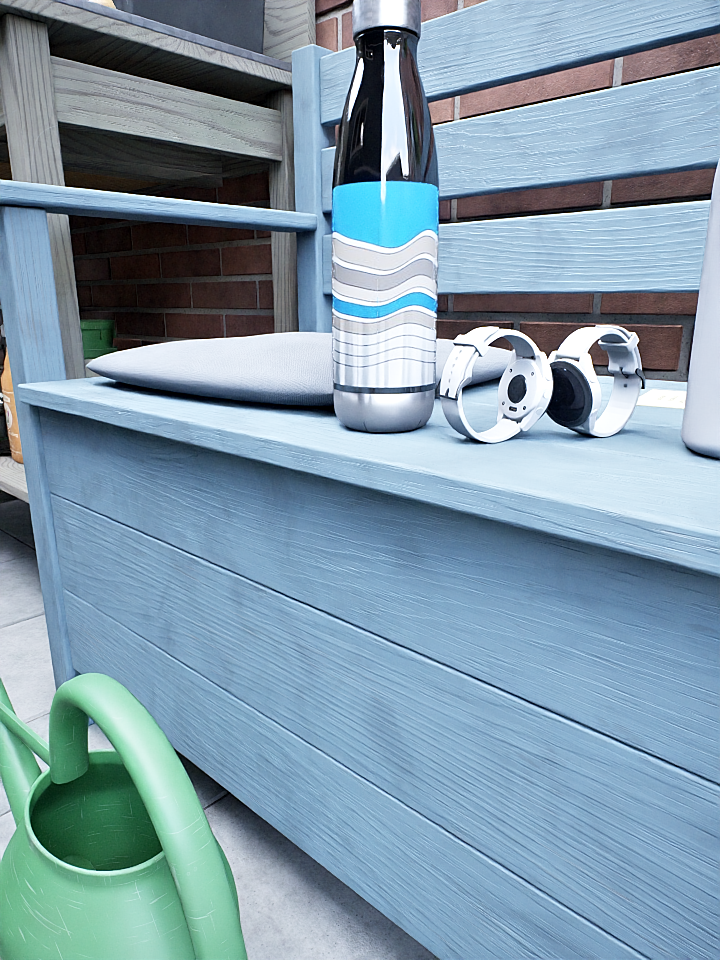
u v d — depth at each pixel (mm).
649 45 657
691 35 632
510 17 742
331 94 933
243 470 508
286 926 593
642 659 320
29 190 693
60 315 846
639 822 338
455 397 402
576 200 827
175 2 914
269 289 1241
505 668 377
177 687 653
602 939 368
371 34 399
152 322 1534
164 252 1457
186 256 1397
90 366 701
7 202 683
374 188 406
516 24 739
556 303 870
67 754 477
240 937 365
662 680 315
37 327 733
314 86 940
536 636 358
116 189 1352
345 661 471
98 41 833
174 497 585
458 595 389
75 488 723
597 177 713
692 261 667
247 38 1007
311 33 1022
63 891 405
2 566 1393
